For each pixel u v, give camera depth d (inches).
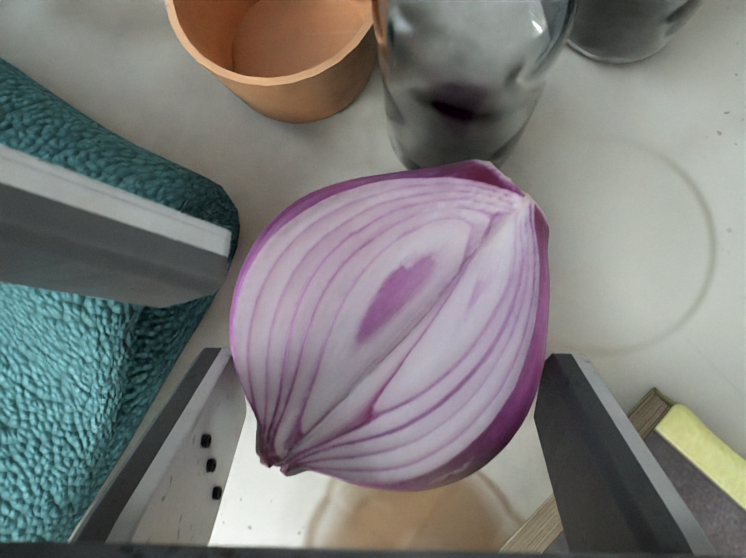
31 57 6.99
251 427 6.15
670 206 6.20
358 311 4.43
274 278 4.14
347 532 5.91
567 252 6.20
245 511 6.03
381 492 5.94
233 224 5.89
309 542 5.91
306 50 6.62
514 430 4.03
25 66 6.97
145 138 6.73
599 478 3.43
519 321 4.02
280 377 4.42
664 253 6.13
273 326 4.27
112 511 2.98
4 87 5.16
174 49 6.87
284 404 4.48
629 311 6.06
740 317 5.98
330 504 5.98
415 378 4.25
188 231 2.98
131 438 6.07
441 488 5.91
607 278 6.13
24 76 5.59
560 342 6.06
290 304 4.26
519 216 4.55
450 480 4.00
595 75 6.47
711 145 6.26
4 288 4.91
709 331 5.98
